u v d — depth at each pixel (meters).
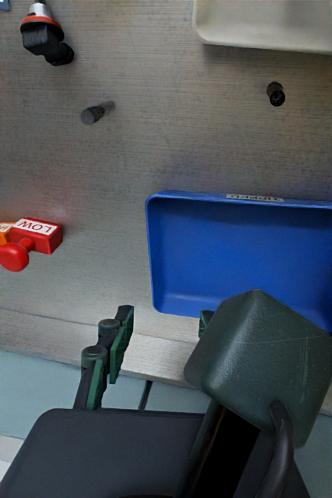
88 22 0.253
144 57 0.258
